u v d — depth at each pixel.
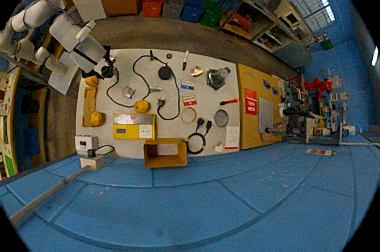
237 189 0.256
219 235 0.117
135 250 0.080
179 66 0.606
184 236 0.120
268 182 0.255
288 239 0.058
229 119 0.675
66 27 0.118
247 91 0.701
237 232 0.115
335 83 1.206
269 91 0.793
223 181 0.313
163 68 0.500
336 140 0.315
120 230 0.110
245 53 1.859
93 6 0.797
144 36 1.370
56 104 0.972
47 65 0.315
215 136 0.644
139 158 0.531
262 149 0.680
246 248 0.077
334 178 0.110
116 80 0.514
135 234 0.111
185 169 0.429
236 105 0.694
